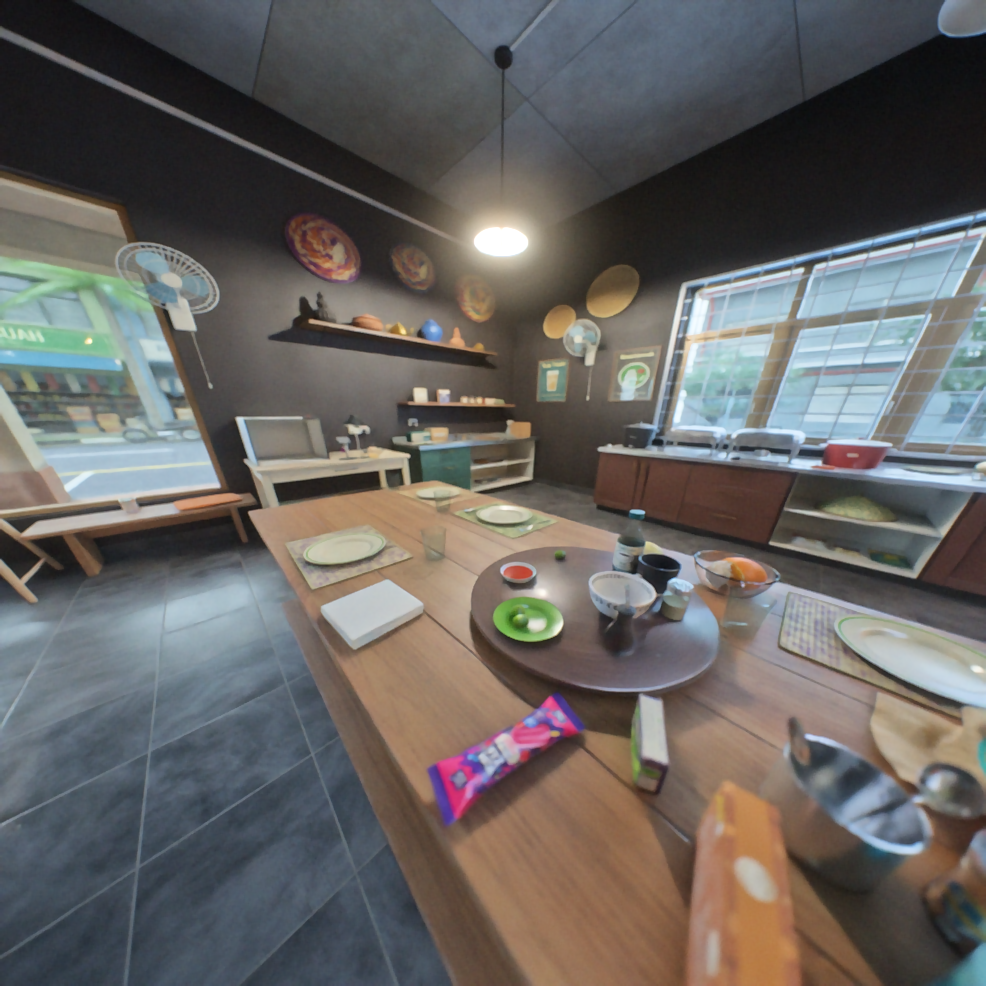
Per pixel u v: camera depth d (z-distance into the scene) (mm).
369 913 628
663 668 482
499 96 1911
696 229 2440
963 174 1630
